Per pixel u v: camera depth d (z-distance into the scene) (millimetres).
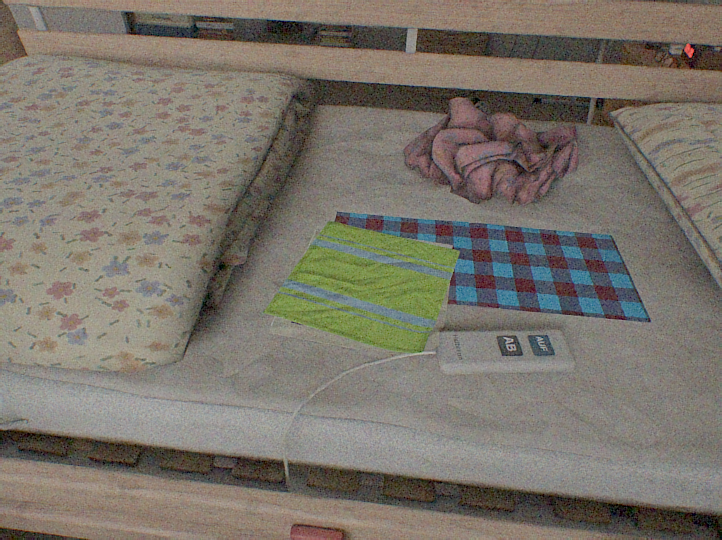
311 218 800
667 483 516
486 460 527
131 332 529
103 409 552
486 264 720
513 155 802
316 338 606
